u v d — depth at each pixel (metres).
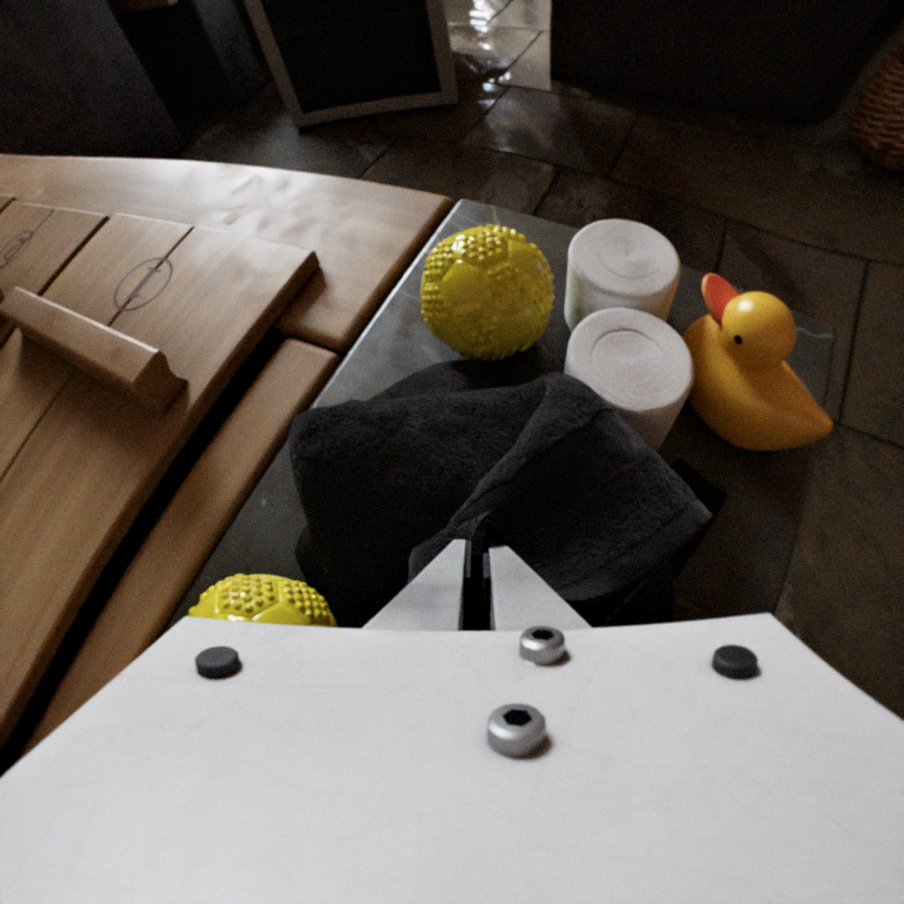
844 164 0.905
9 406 0.341
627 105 1.136
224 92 1.493
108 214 0.445
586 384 0.195
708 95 1.049
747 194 0.930
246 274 0.330
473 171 1.114
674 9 0.947
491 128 1.180
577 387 0.188
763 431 0.202
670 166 1.009
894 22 1.049
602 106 1.150
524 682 0.058
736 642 0.058
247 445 0.291
